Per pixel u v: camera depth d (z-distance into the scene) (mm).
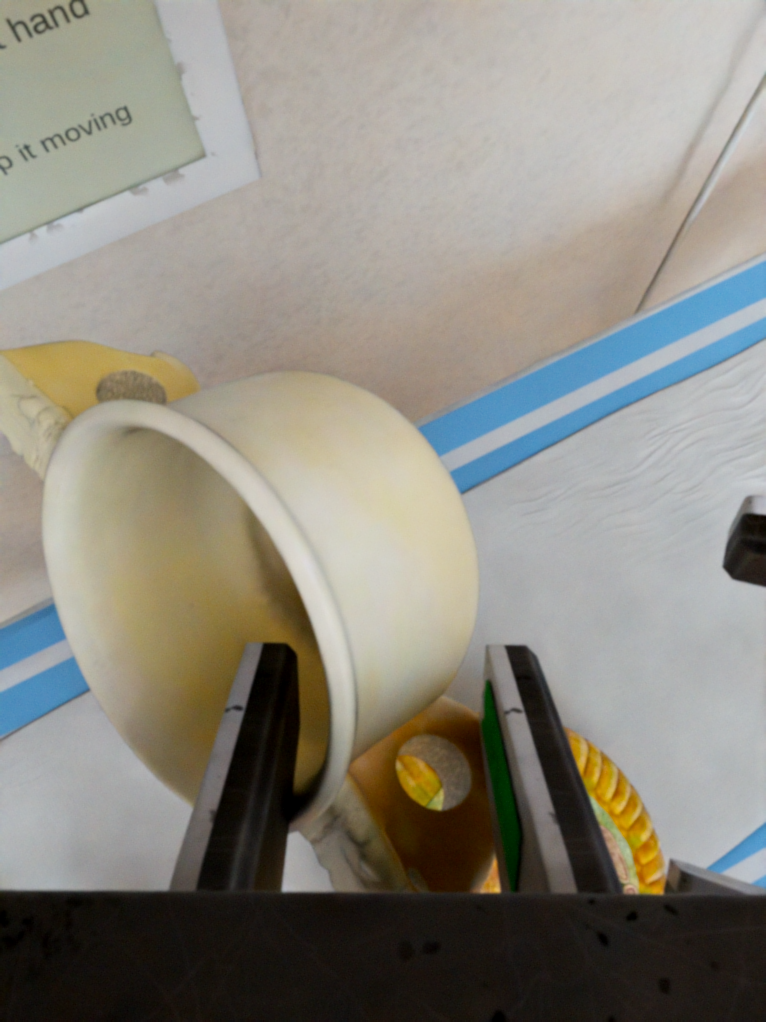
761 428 456
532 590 433
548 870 86
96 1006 62
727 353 471
